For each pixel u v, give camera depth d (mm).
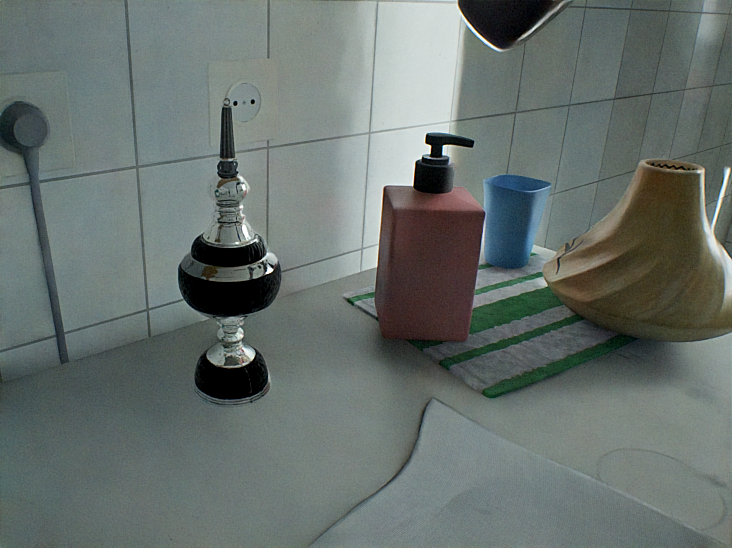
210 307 422
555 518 351
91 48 501
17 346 543
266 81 608
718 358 514
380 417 445
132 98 535
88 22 493
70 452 410
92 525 350
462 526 347
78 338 576
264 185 648
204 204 612
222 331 466
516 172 917
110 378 495
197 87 568
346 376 496
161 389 480
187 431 431
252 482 383
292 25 607
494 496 368
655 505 358
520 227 659
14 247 515
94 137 526
